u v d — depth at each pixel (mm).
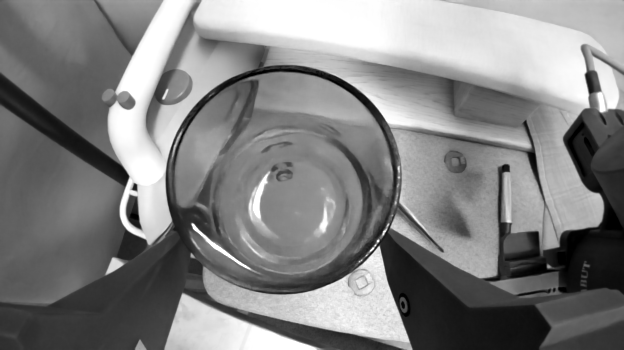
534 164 336
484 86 267
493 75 252
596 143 150
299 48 283
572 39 263
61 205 465
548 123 344
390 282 115
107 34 500
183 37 340
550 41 261
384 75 364
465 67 254
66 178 462
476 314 69
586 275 152
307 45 276
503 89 261
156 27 259
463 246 308
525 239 197
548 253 258
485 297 75
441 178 334
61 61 403
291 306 294
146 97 251
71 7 387
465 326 73
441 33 263
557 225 307
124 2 483
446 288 81
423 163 341
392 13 271
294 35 270
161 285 94
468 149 345
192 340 305
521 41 260
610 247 143
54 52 386
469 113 331
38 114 276
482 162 339
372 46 262
